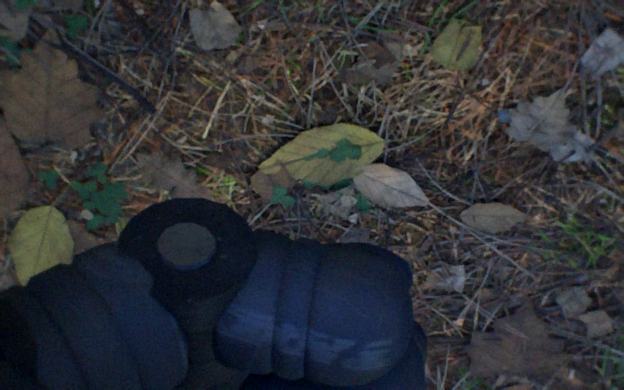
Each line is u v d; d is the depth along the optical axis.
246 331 0.112
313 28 0.657
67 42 0.670
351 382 0.115
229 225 0.117
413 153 0.701
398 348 0.115
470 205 0.721
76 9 0.657
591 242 0.732
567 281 0.752
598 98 0.669
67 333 0.107
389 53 0.662
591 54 0.653
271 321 0.112
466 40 0.652
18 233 0.758
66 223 0.750
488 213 0.722
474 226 0.729
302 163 0.710
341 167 0.709
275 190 0.723
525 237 0.733
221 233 0.116
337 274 0.113
